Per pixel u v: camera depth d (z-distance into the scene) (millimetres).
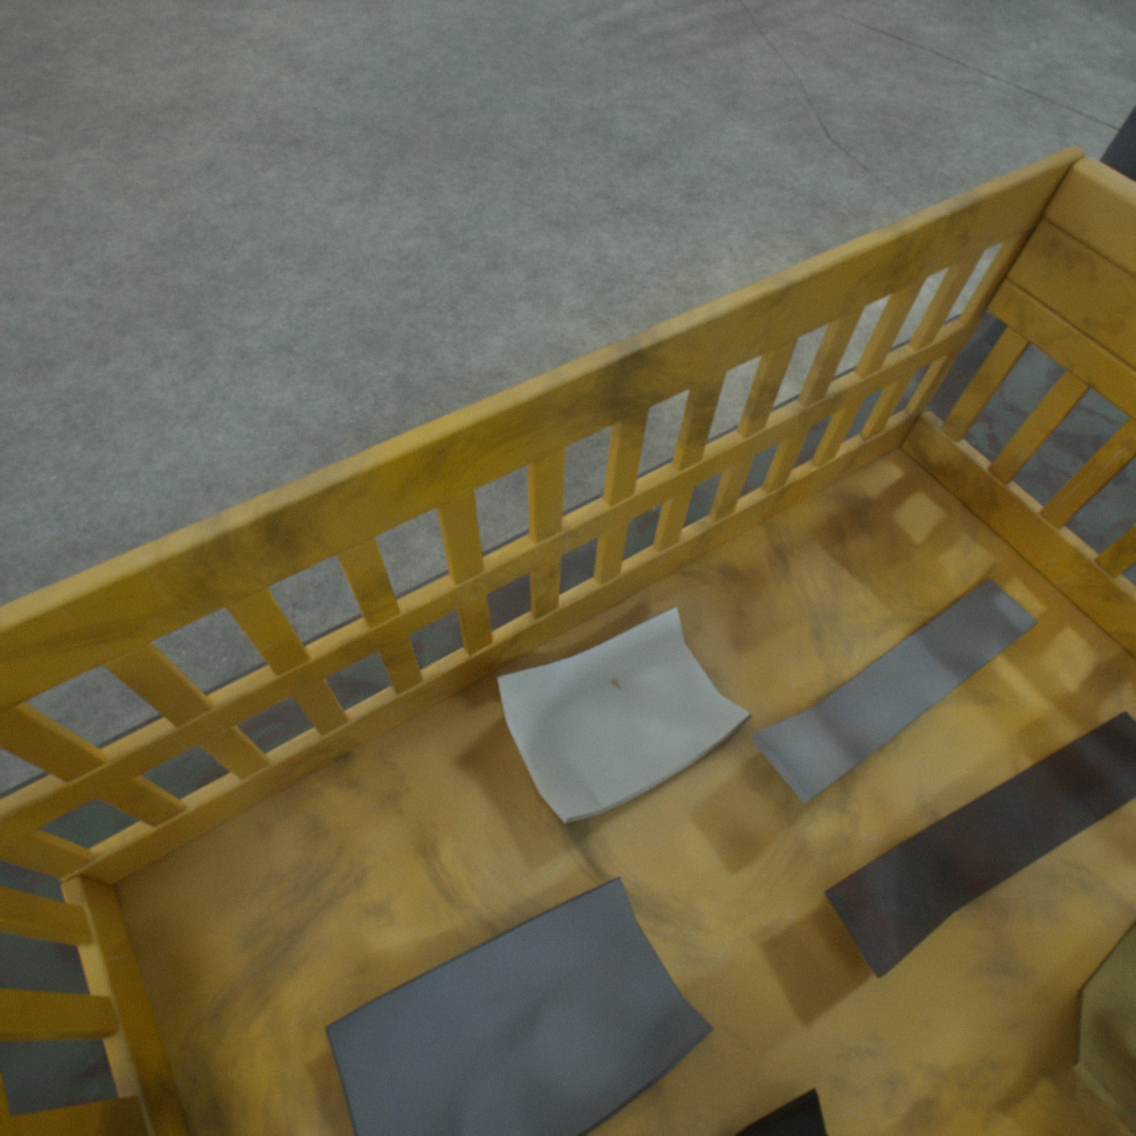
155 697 255
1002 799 369
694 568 438
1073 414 522
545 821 361
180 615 230
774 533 453
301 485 222
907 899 328
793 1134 288
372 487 234
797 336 310
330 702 326
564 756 359
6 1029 225
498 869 349
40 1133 216
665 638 400
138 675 241
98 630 215
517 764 375
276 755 341
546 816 362
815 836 360
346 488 228
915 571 441
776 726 345
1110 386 360
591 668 395
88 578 204
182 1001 318
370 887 343
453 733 382
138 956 326
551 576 353
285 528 226
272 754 342
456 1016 310
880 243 292
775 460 407
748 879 349
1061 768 378
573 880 347
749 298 273
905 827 364
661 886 347
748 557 443
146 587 213
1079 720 395
